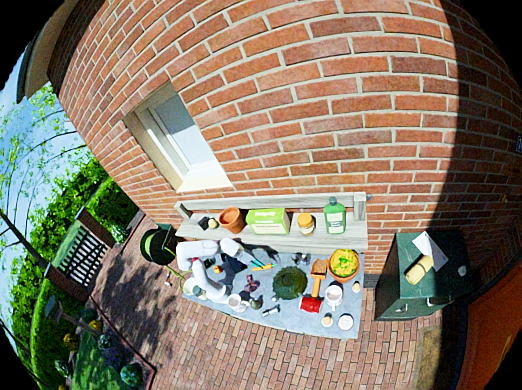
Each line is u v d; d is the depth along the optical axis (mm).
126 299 2601
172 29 421
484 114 266
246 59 495
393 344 1126
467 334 701
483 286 693
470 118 323
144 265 3025
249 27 402
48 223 6899
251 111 646
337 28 342
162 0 315
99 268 3614
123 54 501
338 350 1312
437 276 621
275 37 415
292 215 1012
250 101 615
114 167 1233
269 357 1479
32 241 5527
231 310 1097
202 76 571
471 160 424
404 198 714
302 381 1217
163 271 2753
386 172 659
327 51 408
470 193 520
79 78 594
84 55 469
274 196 950
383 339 1204
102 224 3915
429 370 746
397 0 181
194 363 1605
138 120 934
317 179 805
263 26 392
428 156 522
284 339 1564
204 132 775
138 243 3585
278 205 981
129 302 2530
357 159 667
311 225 845
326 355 1320
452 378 502
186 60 524
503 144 259
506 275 419
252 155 808
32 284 4857
